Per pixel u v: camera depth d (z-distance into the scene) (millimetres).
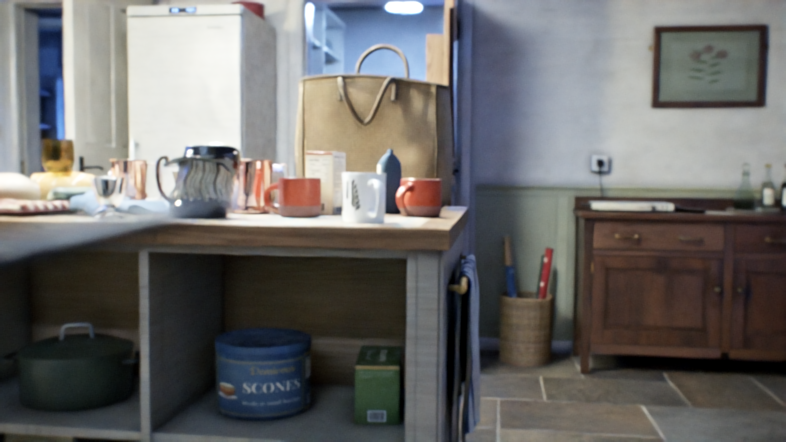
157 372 1494
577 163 4260
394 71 7414
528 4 4244
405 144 1954
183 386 1620
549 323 4146
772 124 4107
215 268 1794
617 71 4200
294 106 4440
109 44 4040
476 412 1738
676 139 4180
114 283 1898
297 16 4405
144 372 1459
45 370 1582
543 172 4289
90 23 3841
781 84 4088
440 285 1366
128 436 1480
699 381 3749
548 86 4256
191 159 1461
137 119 3904
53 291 1922
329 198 1672
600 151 4239
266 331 1701
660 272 3794
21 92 4728
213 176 1469
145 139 3905
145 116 3897
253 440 1445
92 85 3871
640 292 3810
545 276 3980
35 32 4860
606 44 4199
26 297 1910
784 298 3718
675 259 3773
